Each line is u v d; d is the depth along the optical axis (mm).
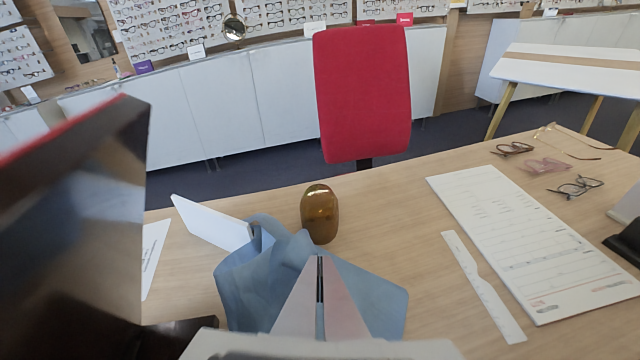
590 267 250
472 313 246
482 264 294
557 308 224
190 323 269
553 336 207
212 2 1438
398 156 1765
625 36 1792
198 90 1554
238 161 2049
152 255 394
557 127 556
